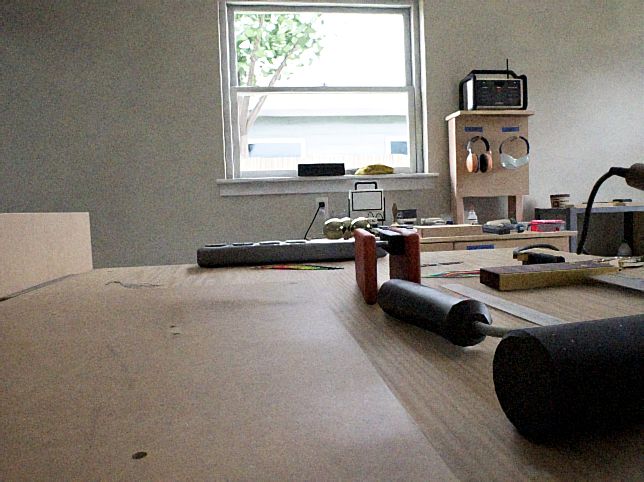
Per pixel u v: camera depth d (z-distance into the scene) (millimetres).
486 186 2501
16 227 556
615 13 2691
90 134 2355
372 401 188
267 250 724
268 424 171
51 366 245
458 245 2084
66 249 702
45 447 157
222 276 616
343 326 311
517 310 353
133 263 2423
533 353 155
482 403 193
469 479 139
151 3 2354
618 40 2704
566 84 2677
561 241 2150
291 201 2511
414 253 393
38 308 409
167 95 2393
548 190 2702
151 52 2369
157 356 258
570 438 160
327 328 307
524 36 2625
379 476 134
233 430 167
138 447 156
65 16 2303
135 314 371
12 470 142
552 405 147
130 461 147
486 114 2417
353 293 457
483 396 200
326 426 167
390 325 328
